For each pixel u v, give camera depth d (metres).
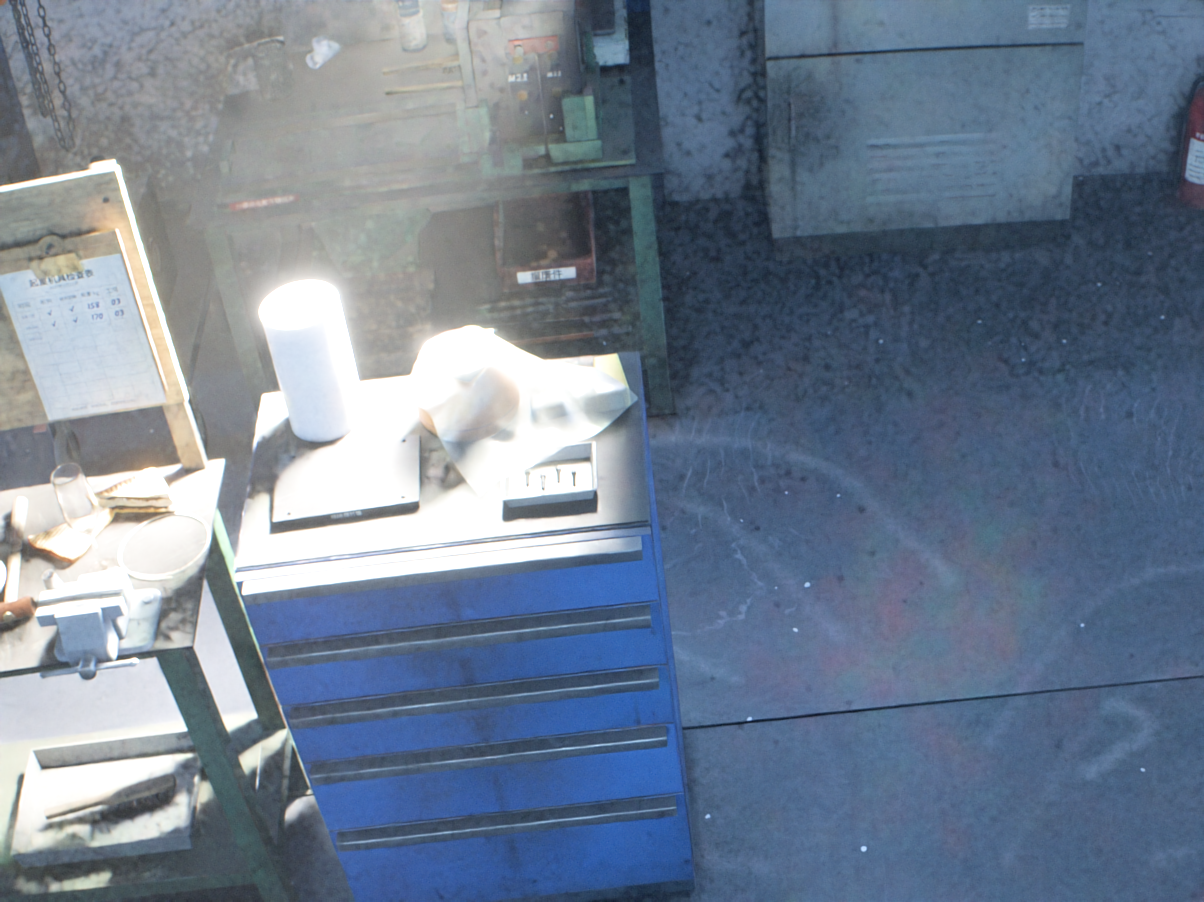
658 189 4.701
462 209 4.485
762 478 4.103
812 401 4.281
